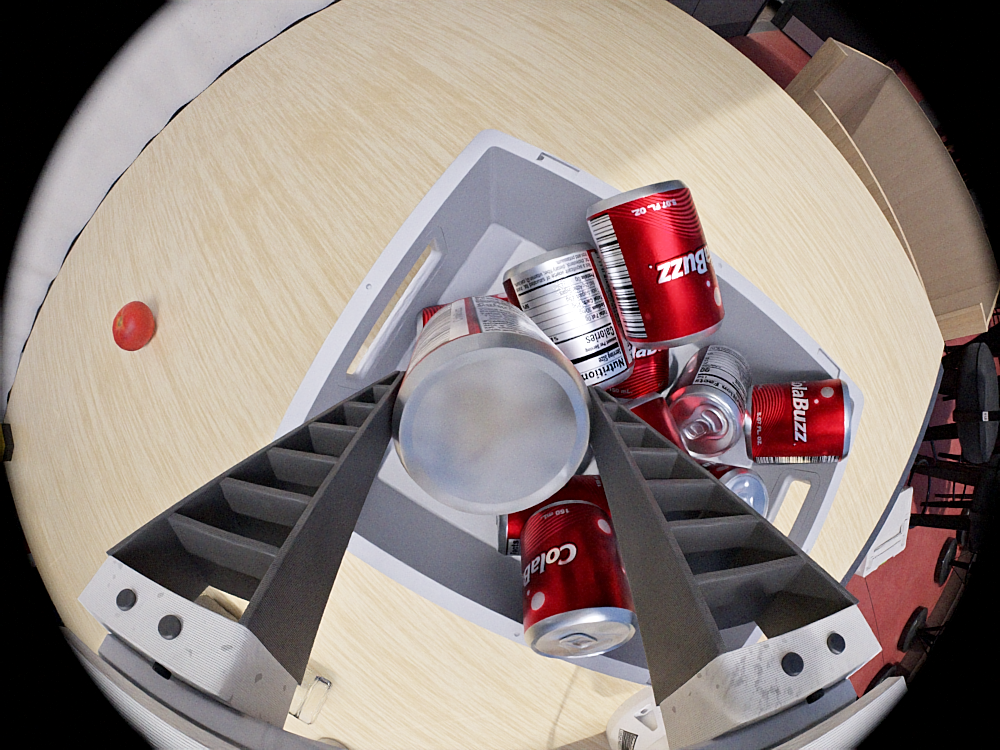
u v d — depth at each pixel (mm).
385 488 308
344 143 355
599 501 265
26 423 296
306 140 355
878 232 379
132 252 336
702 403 248
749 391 259
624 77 378
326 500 67
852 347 354
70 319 322
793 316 353
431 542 256
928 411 357
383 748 289
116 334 271
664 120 372
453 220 257
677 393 262
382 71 368
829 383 209
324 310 336
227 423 323
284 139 355
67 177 237
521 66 374
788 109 393
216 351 329
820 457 208
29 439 294
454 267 323
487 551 300
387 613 311
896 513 834
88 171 277
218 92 365
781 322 225
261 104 361
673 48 393
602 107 370
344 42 375
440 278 307
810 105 635
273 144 354
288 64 370
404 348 322
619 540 86
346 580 313
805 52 1504
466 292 339
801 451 216
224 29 296
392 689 301
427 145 356
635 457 94
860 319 359
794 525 232
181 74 301
